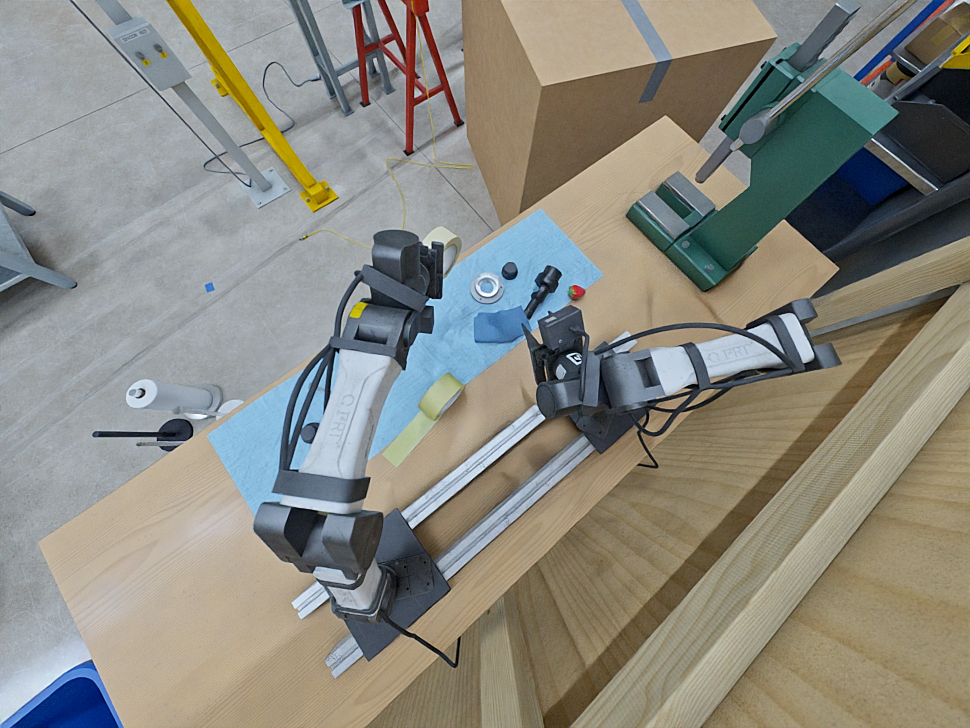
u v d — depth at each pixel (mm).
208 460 716
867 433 514
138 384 1296
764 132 561
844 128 524
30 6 2174
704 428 1026
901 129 786
